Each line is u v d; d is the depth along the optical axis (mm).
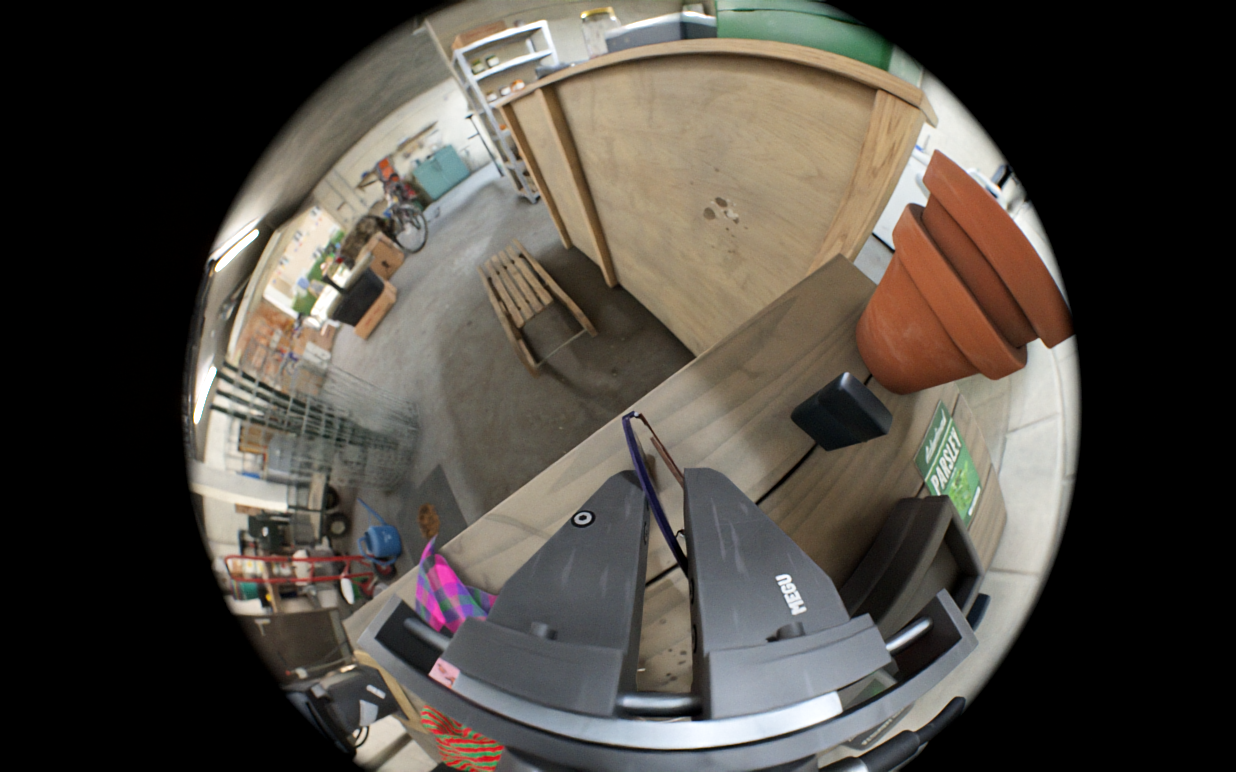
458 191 2734
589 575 54
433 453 1119
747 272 449
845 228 183
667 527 82
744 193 304
